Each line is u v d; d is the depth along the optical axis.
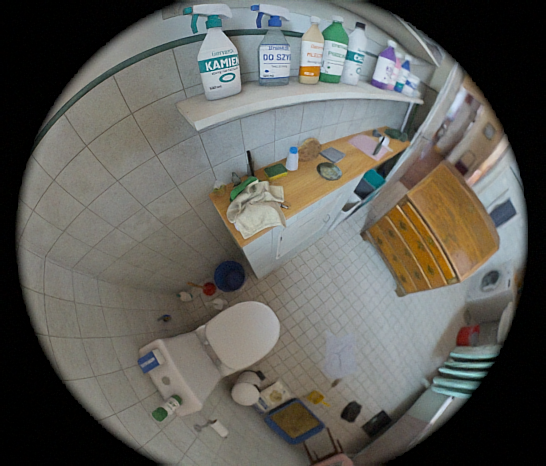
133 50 0.109
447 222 0.710
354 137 0.883
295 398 0.926
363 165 0.751
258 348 0.790
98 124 0.189
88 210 0.313
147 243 0.615
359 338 1.164
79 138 0.169
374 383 0.944
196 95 0.300
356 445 0.583
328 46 0.246
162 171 0.431
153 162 0.386
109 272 0.546
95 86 0.112
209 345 0.824
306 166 0.725
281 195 0.639
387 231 1.229
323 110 0.605
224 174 0.618
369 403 0.846
